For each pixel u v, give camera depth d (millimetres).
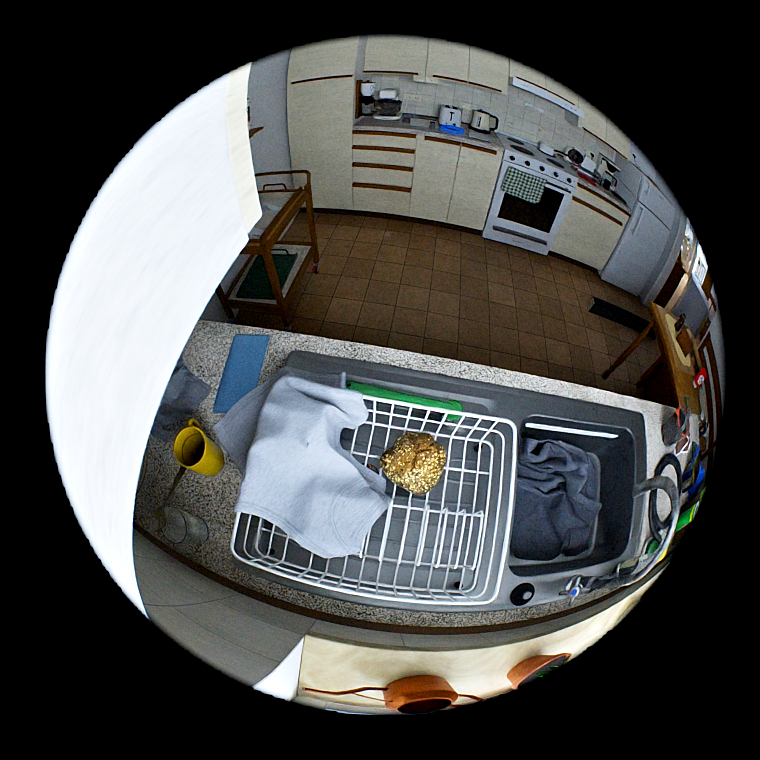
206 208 95
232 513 524
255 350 691
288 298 1661
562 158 1789
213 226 105
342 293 2001
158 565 320
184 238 89
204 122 61
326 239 2279
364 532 443
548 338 1915
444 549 519
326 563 498
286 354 702
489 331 1908
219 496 538
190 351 696
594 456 776
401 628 423
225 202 106
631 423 645
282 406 488
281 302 1566
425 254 2229
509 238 2259
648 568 211
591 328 1998
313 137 1736
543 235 2120
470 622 434
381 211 2313
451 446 621
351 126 1640
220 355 694
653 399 1581
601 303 1977
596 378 1785
